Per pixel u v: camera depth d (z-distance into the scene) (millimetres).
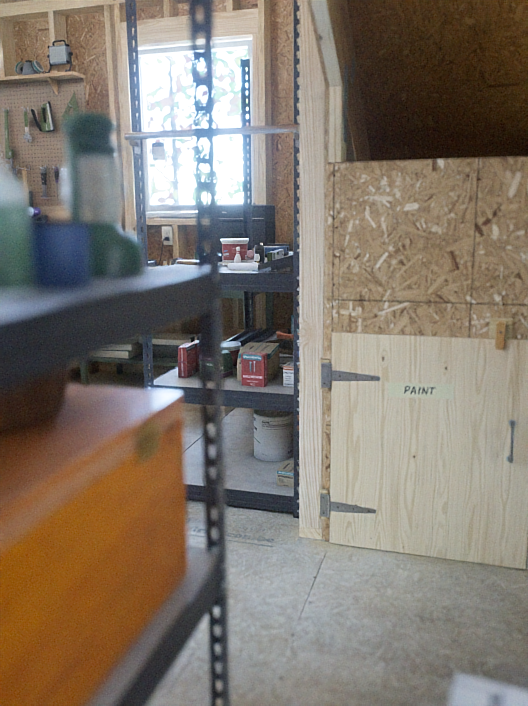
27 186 4447
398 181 1873
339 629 1717
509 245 1822
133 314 776
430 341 1923
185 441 3146
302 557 2077
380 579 1948
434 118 2271
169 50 4053
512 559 1984
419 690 1496
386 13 1903
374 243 1928
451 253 1871
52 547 694
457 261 1871
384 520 2079
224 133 2067
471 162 1807
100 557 792
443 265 1884
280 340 3061
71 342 654
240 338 3237
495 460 1938
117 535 830
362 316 1983
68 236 753
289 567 2020
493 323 1862
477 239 1843
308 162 1947
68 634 733
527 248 1810
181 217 4357
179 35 3962
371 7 1892
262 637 1688
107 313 717
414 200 1871
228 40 3966
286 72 3959
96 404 944
